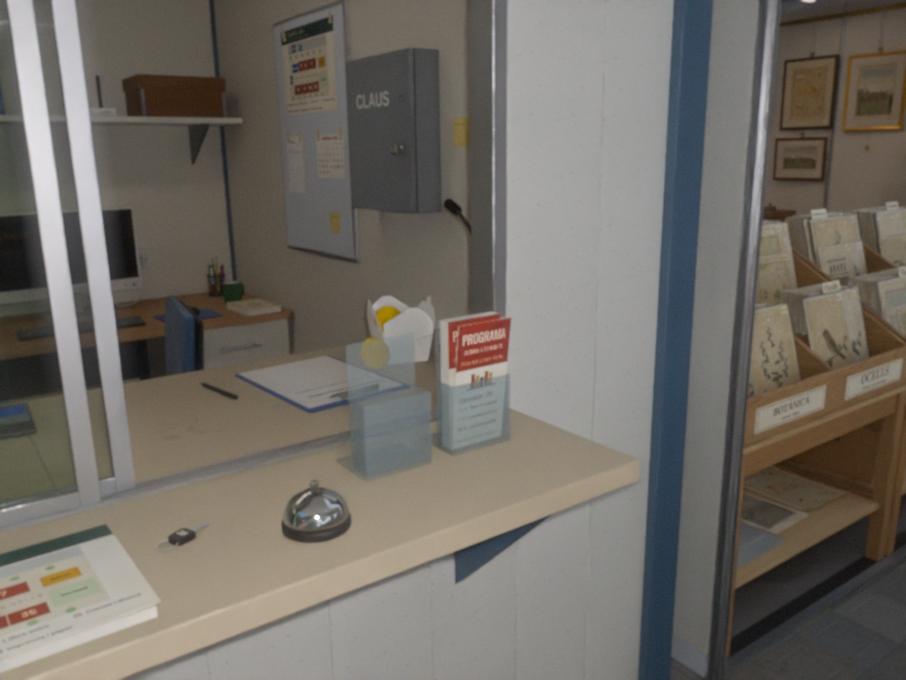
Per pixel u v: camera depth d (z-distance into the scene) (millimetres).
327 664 1253
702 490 1925
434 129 2115
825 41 5406
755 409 1930
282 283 3207
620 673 1750
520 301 1352
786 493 2610
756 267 1730
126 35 3188
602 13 1337
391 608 1311
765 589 2413
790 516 2446
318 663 1242
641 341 1569
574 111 1342
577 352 1463
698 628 2005
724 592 1931
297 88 2773
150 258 3376
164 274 3464
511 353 1363
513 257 1323
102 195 3250
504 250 1298
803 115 5592
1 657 678
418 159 2103
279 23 2819
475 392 1150
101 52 3146
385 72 2126
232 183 3503
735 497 1860
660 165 1501
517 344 1367
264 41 2983
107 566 826
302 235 2935
